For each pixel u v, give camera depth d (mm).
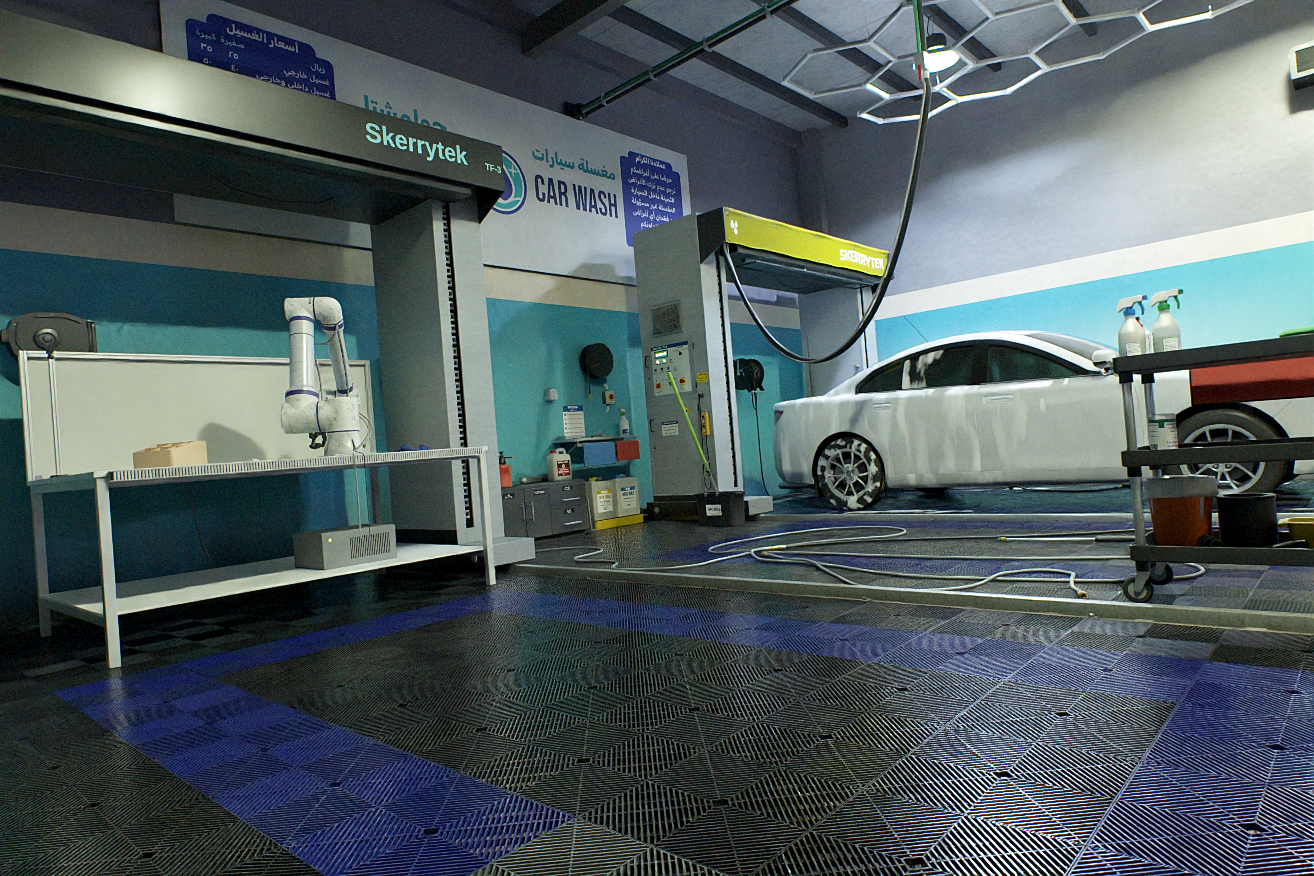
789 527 6211
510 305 7054
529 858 1408
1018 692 2057
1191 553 2744
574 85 7818
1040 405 5960
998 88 9118
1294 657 2156
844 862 1309
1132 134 8244
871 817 1457
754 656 2598
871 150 10200
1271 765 1531
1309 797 1399
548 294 7386
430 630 3422
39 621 4471
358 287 6011
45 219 4619
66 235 4688
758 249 7385
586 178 7788
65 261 4676
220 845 1563
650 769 1790
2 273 4457
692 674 2452
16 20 3360
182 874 1456
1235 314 7728
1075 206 8634
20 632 4229
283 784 1846
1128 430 2874
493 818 1588
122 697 2726
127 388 4406
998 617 2849
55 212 4656
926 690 2142
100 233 4814
